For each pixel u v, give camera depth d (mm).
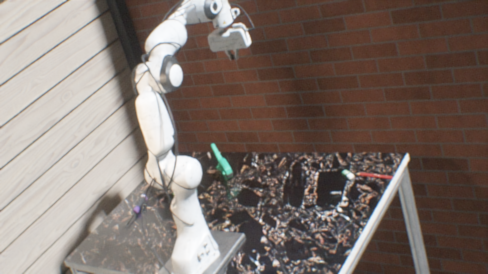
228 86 3492
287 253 2524
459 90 2741
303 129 3323
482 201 2905
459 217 3011
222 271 2580
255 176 3103
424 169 3010
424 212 3114
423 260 2940
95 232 3214
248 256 2600
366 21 2854
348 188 2739
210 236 2646
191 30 3470
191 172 2492
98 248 3075
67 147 3431
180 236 2640
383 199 2605
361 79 2997
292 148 3421
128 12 3678
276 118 3395
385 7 2773
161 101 2488
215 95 3576
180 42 2564
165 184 2559
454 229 3056
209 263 2622
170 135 2504
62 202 3401
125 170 3741
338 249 2432
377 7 2795
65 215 3415
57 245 3373
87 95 3538
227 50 2900
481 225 2961
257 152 3295
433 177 3000
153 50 2499
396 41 2812
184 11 2769
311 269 2393
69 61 3448
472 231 3003
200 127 3754
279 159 3155
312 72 3139
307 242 2536
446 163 2929
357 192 2691
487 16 2537
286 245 2569
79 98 3496
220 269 2595
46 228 3322
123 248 2994
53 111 3366
